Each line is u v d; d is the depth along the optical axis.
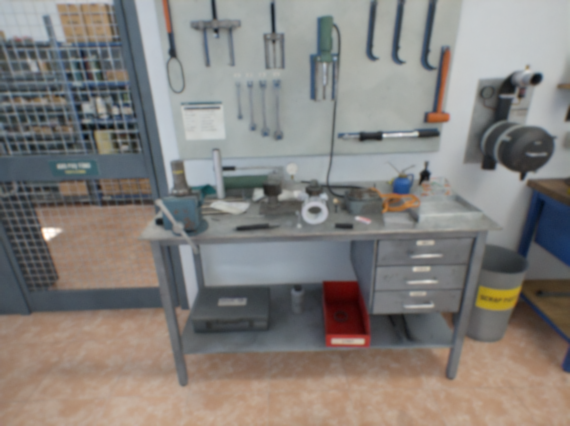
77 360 2.001
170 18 1.655
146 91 1.805
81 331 2.216
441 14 1.658
